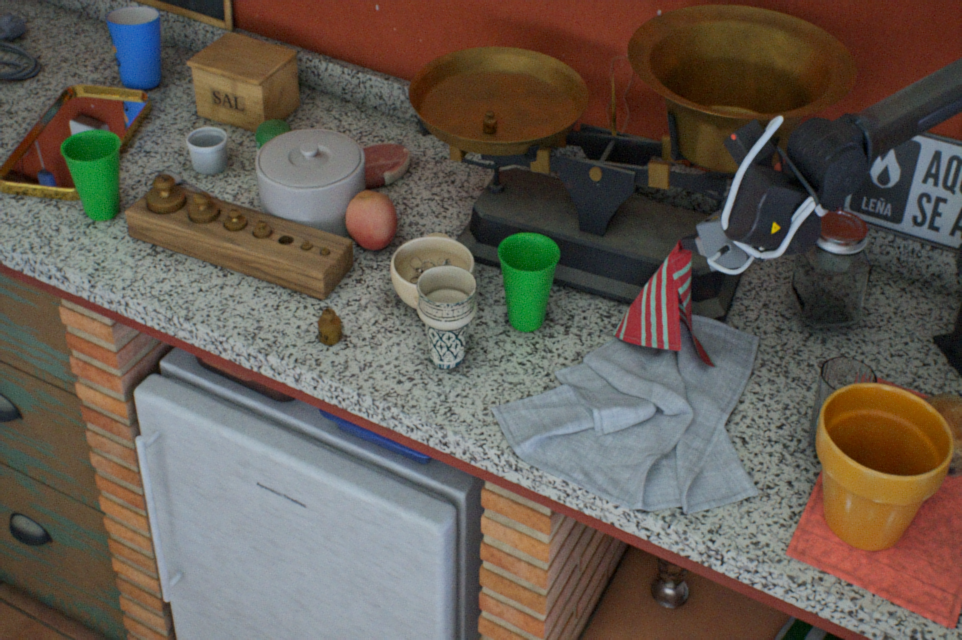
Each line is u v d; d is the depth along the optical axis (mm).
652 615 1875
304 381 1624
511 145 1644
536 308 1653
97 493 2133
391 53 2084
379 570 1773
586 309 1722
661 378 1594
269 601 1957
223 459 1830
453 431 1531
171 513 1973
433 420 1545
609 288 1733
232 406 1854
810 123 1351
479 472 1557
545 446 1512
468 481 1724
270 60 2050
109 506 2052
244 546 1916
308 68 2163
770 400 1588
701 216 1780
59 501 2210
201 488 1896
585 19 1871
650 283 1592
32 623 2469
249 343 1651
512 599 1653
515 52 1839
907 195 1744
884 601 1348
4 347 2049
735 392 1594
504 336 1673
